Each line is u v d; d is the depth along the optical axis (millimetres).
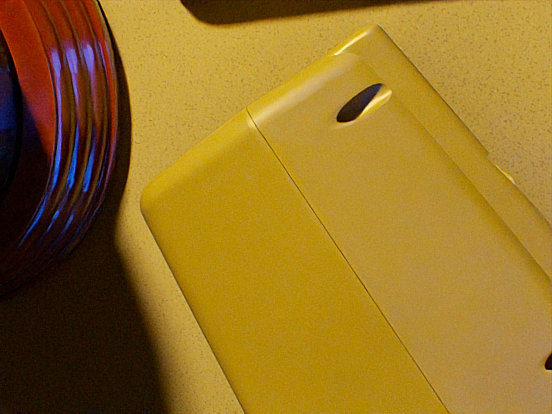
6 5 253
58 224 276
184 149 275
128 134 278
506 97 248
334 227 177
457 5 245
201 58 266
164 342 294
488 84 249
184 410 299
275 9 257
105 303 295
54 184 266
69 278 296
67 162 266
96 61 265
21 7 252
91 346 301
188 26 264
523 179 253
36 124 261
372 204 177
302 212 178
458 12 245
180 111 272
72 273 295
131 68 272
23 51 256
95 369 303
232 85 266
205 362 292
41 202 268
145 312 292
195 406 297
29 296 301
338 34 255
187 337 291
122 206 284
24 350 308
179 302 289
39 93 258
